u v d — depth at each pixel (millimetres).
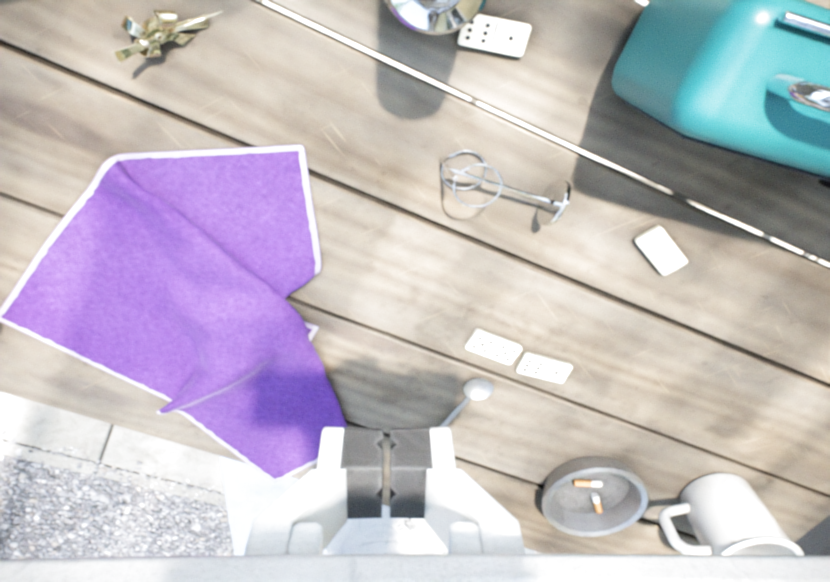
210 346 589
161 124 506
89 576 113
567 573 115
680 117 366
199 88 493
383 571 114
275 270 567
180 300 572
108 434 1623
